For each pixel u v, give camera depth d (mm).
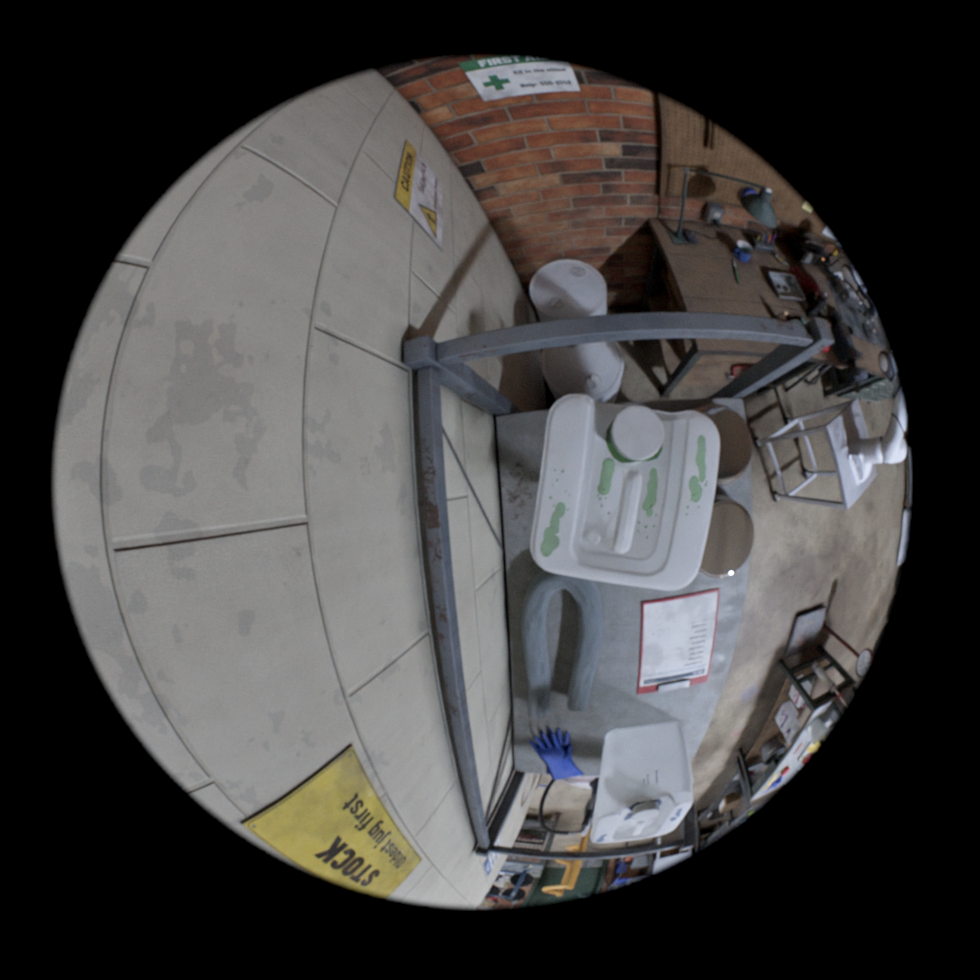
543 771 807
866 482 601
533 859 1829
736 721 1433
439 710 457
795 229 488
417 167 457
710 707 623
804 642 1224
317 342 286
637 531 434
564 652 793
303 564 262
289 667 218
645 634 713
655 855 1167
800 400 1345
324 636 270
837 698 511
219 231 136
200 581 157
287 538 248
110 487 90
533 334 394
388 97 274
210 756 98
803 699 807
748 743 1321
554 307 1350
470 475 680
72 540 50
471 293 765
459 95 351
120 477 99
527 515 824
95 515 75
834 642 1084
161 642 108
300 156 179
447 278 617
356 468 348
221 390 184
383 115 292
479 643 658
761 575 1497
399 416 438
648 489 428
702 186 572
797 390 1349
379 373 394
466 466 662
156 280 96
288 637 227
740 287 805
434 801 370
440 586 448
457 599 574
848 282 302
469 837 449
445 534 458
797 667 1134
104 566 77
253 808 97
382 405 401
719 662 630
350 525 332
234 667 164
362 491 356
